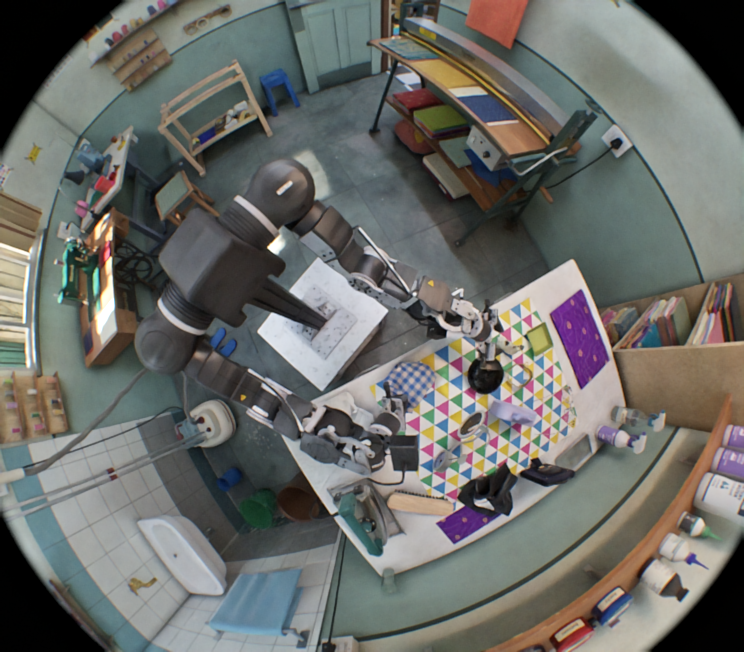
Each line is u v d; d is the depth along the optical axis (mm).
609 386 643
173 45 553
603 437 582
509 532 567
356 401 650
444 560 584
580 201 968
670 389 420
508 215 1560
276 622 380
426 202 1566
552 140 672
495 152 755
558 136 595
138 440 910
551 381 648
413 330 1489
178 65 754
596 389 644
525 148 688
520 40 531
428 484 625
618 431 531
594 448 624
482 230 1547
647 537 159
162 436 1110
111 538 407
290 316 648
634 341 619
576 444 626
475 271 1520
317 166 1603
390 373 653
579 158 806
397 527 613
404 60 747
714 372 241
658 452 393
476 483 575
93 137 707
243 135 1662
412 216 1556
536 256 1531
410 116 1265
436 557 599
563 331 655
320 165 1604
